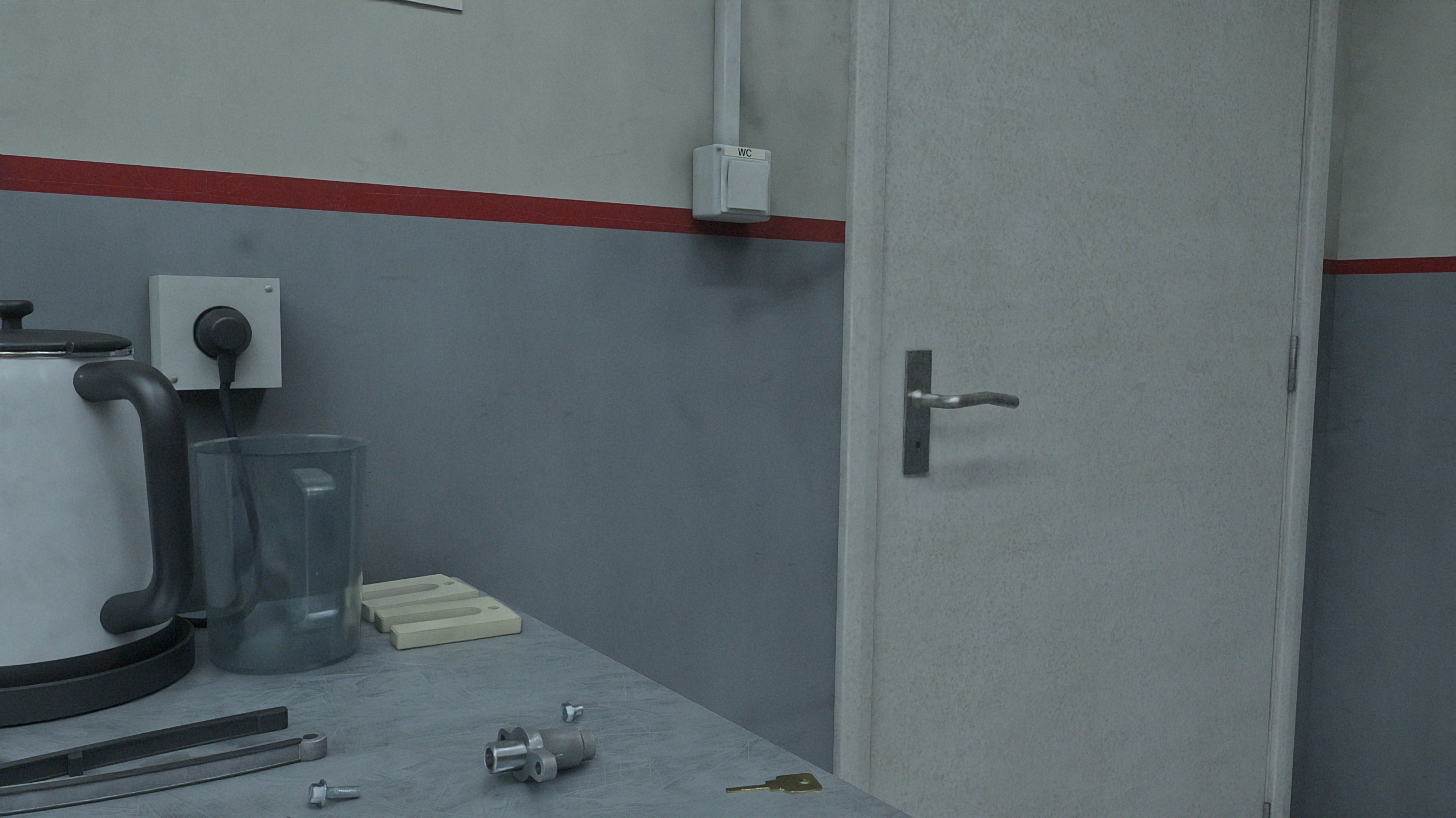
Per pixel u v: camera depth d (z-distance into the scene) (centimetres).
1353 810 189.5
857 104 121.2
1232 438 173.7
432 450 97.5
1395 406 181.4
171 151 83.7
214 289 82.0
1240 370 173.5
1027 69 139.2
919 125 129.1
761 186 110.0
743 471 117.8
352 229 92.0
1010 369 141.8
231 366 81.3
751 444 118.1
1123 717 162.5
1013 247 140.3
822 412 123.6
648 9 106.7
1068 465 150.3
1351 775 189.5
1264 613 183.7
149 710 65.2
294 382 90.3
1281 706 186.9
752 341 117.1
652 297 109.5
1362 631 187.1
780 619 122.4
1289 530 184.2
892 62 125.8
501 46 98.3
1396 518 182.0
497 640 80.0
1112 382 154.5
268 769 57.1
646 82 107.2
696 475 114.3
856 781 129.3
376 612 82.9
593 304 105.7
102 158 81.1
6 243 78.1
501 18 98.1
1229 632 177.8
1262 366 177.2
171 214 84.0
